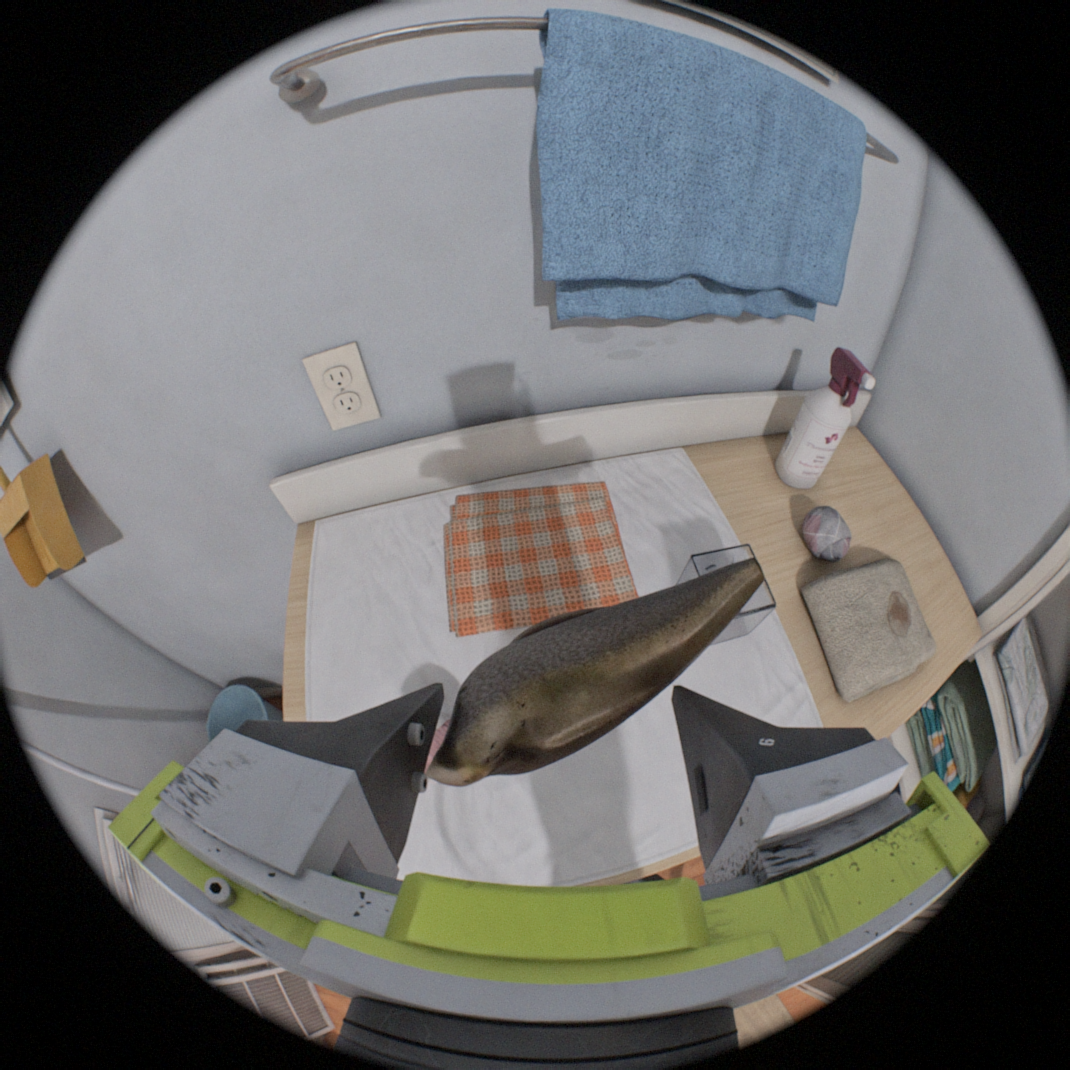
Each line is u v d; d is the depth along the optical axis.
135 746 0.560
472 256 0.343
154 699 0.725
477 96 0.190
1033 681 0.243
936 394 0.412
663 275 0.290
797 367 0.544
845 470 0.567
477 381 0.476
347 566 0.492
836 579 0.399
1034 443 0.197
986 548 0.348
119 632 0.652
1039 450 0.188
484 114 0.210
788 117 0.138
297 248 0.275
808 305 0.367
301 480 0.478
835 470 0.567
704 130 0.170
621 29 0.087
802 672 0.378
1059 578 0.153
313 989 0.466
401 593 0.467
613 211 0.239
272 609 0.771
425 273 0.346
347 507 0.541
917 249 0.303
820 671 0.376
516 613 0.435
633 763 0.344
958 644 0.347
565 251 0.261
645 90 0.141
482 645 0.427
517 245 0.343
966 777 0.337
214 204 0.188
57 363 0.180
